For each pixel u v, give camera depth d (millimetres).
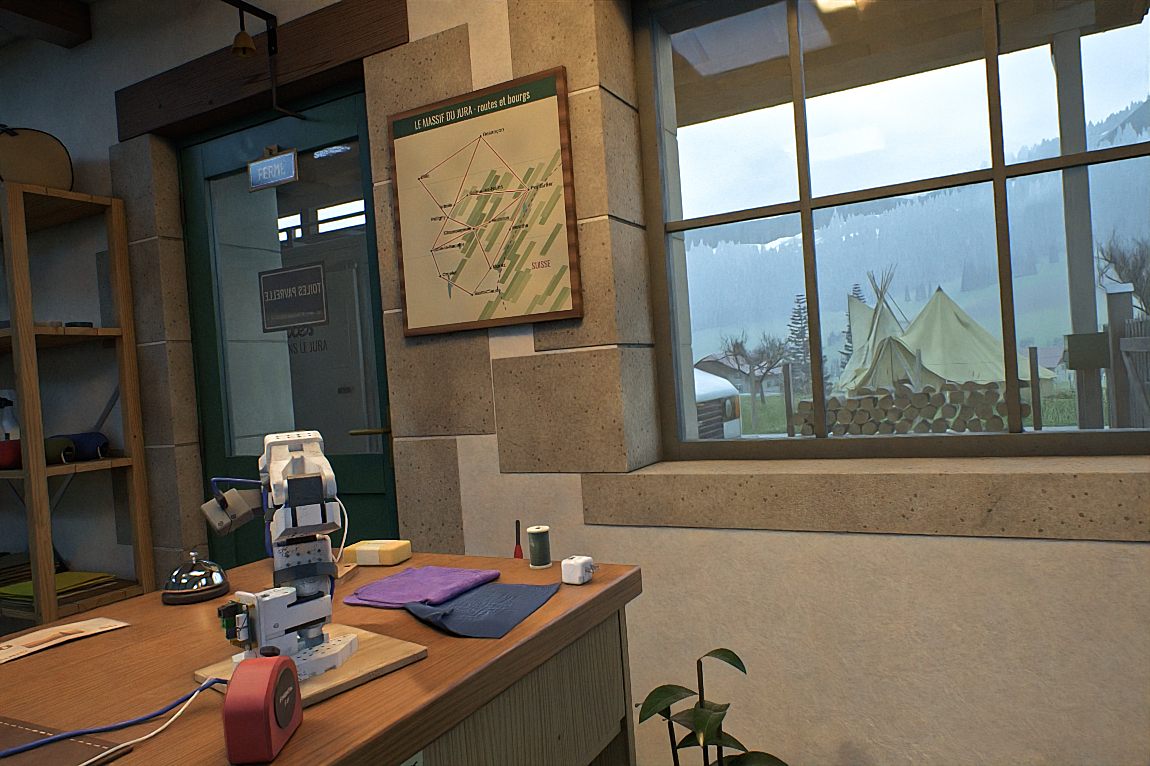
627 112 1903
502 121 1876
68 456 2561
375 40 2068
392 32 2039
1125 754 1357
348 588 1052
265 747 562
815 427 1811
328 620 784
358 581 1086
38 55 2832
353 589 1044
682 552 1732
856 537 1553
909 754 1526
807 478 1589
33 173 2494
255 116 2440
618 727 1040
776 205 1829
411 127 2009
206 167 2566
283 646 716
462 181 1941
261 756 562
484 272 1923
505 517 1954
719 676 1705
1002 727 1446
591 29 1772
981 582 1451
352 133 2256
